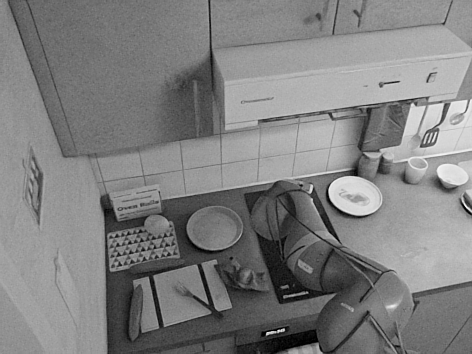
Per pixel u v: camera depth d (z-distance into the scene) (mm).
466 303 1769
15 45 895
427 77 1072
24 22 920
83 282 1184
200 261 1604
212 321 1440
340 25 1082
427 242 1660
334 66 1000
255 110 1029
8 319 648
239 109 1017
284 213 1210
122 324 1434
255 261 1603
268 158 1792
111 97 1083
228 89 974
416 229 1704
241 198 1819
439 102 1277
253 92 993
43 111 1040
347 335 910
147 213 1747
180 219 1742
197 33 1018
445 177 1882
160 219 1680
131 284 1538
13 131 797
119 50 1006
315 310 1466
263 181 1878
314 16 1051
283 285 1526
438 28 1128
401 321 919
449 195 1828
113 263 1595
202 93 1131
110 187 1717
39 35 945
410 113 1790
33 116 946
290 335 1566
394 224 1721
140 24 975
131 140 1184
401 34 1106
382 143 1774
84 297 1168
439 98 1128
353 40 1085
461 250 1634
